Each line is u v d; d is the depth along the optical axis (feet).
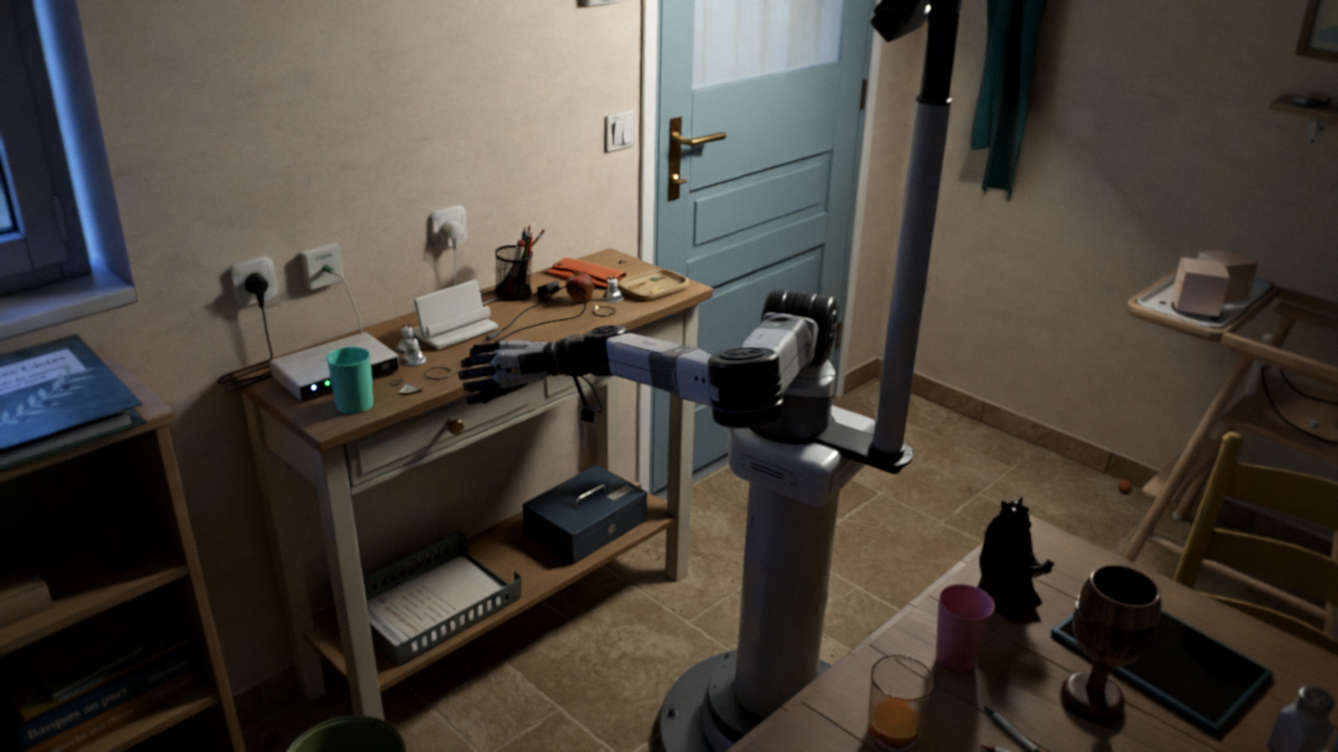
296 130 6.279
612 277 7.790
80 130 5.748
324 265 6.652
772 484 6.079
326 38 6.213
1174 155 9.232
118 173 5.614
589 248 8.396
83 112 5.614
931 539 9.621
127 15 5.370
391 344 6.859
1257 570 5.537
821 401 6.015
